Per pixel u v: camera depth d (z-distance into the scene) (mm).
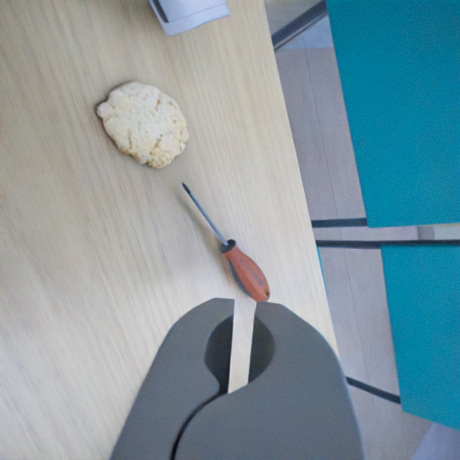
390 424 2001
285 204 341
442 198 534
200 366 100
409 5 467
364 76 537
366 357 1806
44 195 207
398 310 684
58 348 216
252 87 308
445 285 608
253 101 309
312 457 73
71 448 224
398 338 704
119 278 239
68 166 215
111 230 234
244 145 305
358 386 853
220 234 274
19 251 200
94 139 224
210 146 282
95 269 228
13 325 200
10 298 199
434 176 528
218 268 292
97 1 222
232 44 292
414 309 661
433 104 492
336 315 1618
